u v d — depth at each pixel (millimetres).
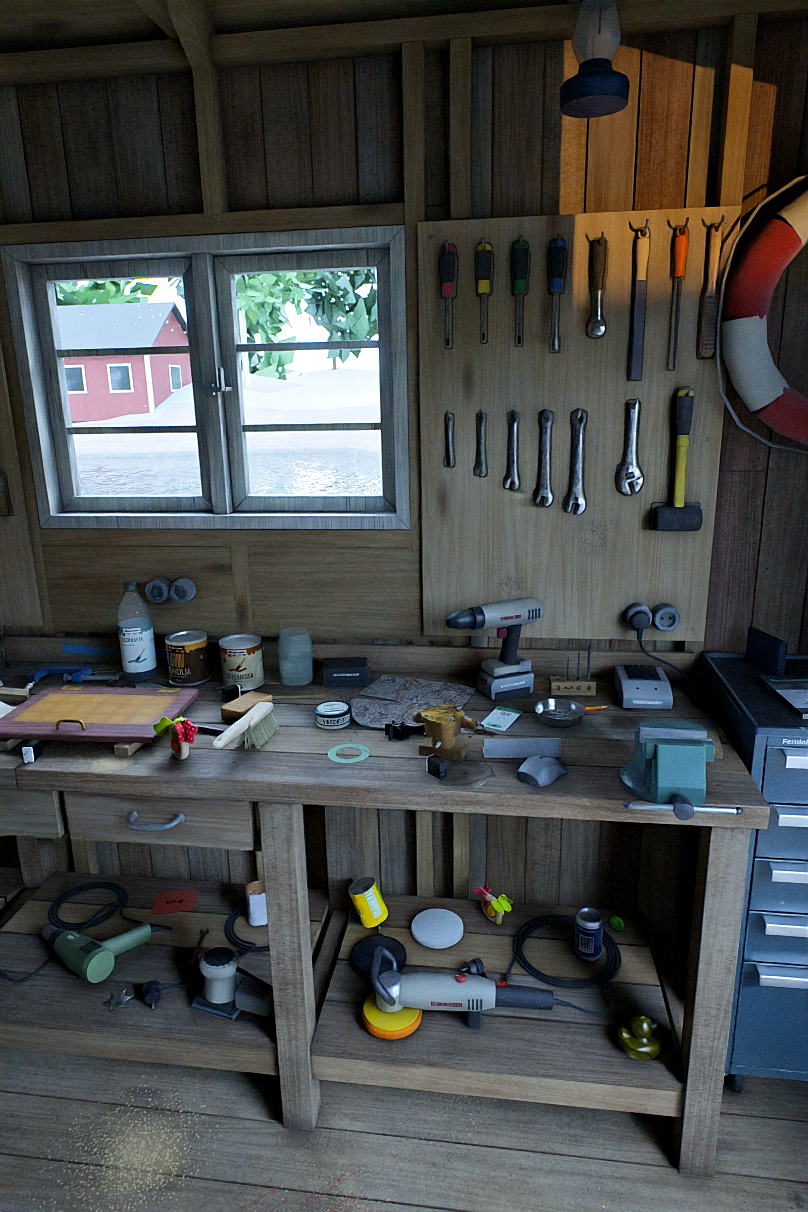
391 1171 1614
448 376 1791
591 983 1802
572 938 1964
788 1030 1633
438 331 1768
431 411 1817
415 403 1831
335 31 1649
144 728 1600
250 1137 1694
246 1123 1727
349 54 1690
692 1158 1582
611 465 1793
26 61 1750
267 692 1877
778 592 1878
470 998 1657
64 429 2026
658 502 1800
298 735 1637
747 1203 1536
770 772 1489
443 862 2207
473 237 1706
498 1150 1654
